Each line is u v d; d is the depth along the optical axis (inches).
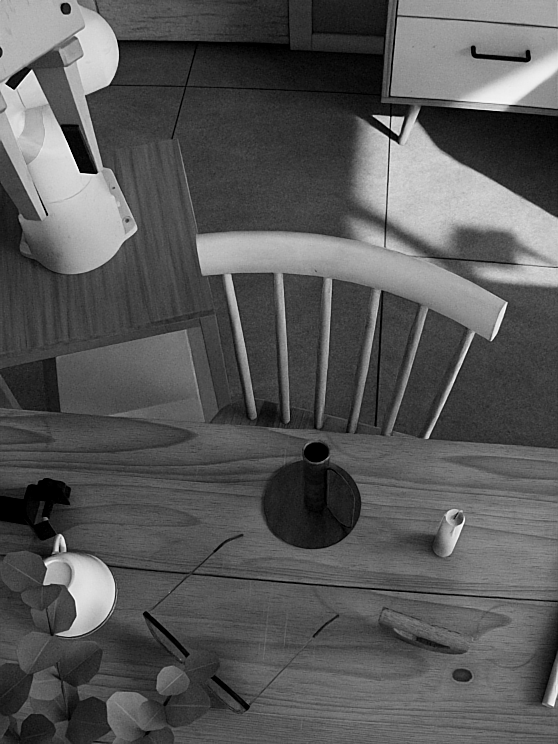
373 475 35.16
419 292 39.06
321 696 30.87
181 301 47.12
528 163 84.14
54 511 34.52
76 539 33.93
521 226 80.01
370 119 87.34
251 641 31.89
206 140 86.10
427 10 69.12
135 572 33.25
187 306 46.95
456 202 81.52
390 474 35.17
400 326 74.46
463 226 80.01
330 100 88.87
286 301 75.89
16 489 35.01
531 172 83.51
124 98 89.64
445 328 74.32
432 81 76.00
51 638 17.56
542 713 30.41
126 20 91.57
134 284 47.76
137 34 93.26
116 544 33.81
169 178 51.75
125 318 46.63
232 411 50.23
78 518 34.37
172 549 33.70
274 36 92.28
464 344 40.22
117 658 31.60
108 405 59.60
